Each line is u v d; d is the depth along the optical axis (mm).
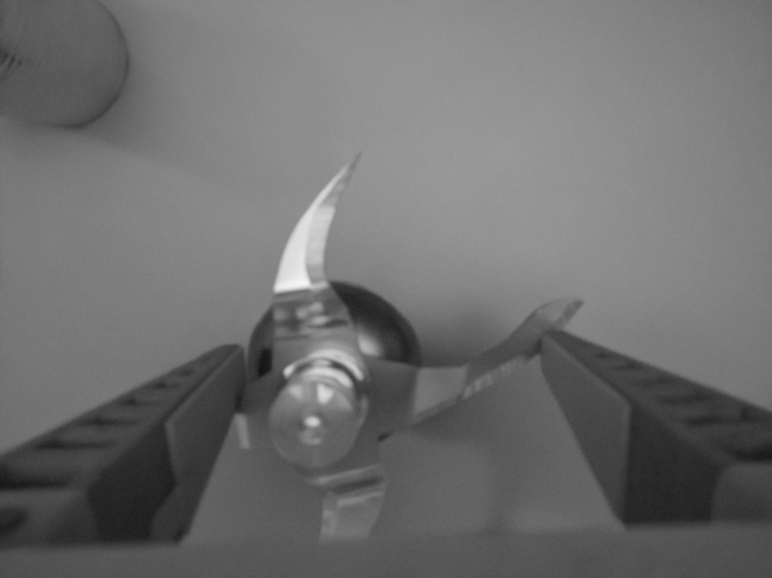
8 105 138
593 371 106
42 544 59
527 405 185
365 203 178
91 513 68
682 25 169
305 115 175
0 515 62
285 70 174
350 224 179
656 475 82
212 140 177
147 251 182
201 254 182
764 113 171
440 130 175
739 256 177
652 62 171
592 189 176
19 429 191
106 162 179
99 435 84
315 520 192
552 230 178
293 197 179
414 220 179
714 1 168
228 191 179
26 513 63
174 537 93
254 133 177
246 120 176
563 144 174
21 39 123
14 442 192
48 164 180
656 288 179
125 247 182
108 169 179
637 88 172
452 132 175
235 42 173
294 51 173
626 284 179
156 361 187
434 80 173
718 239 177
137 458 81
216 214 180
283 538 194
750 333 180
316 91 174
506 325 182
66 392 189
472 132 175
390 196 178
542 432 186
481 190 177
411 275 181
